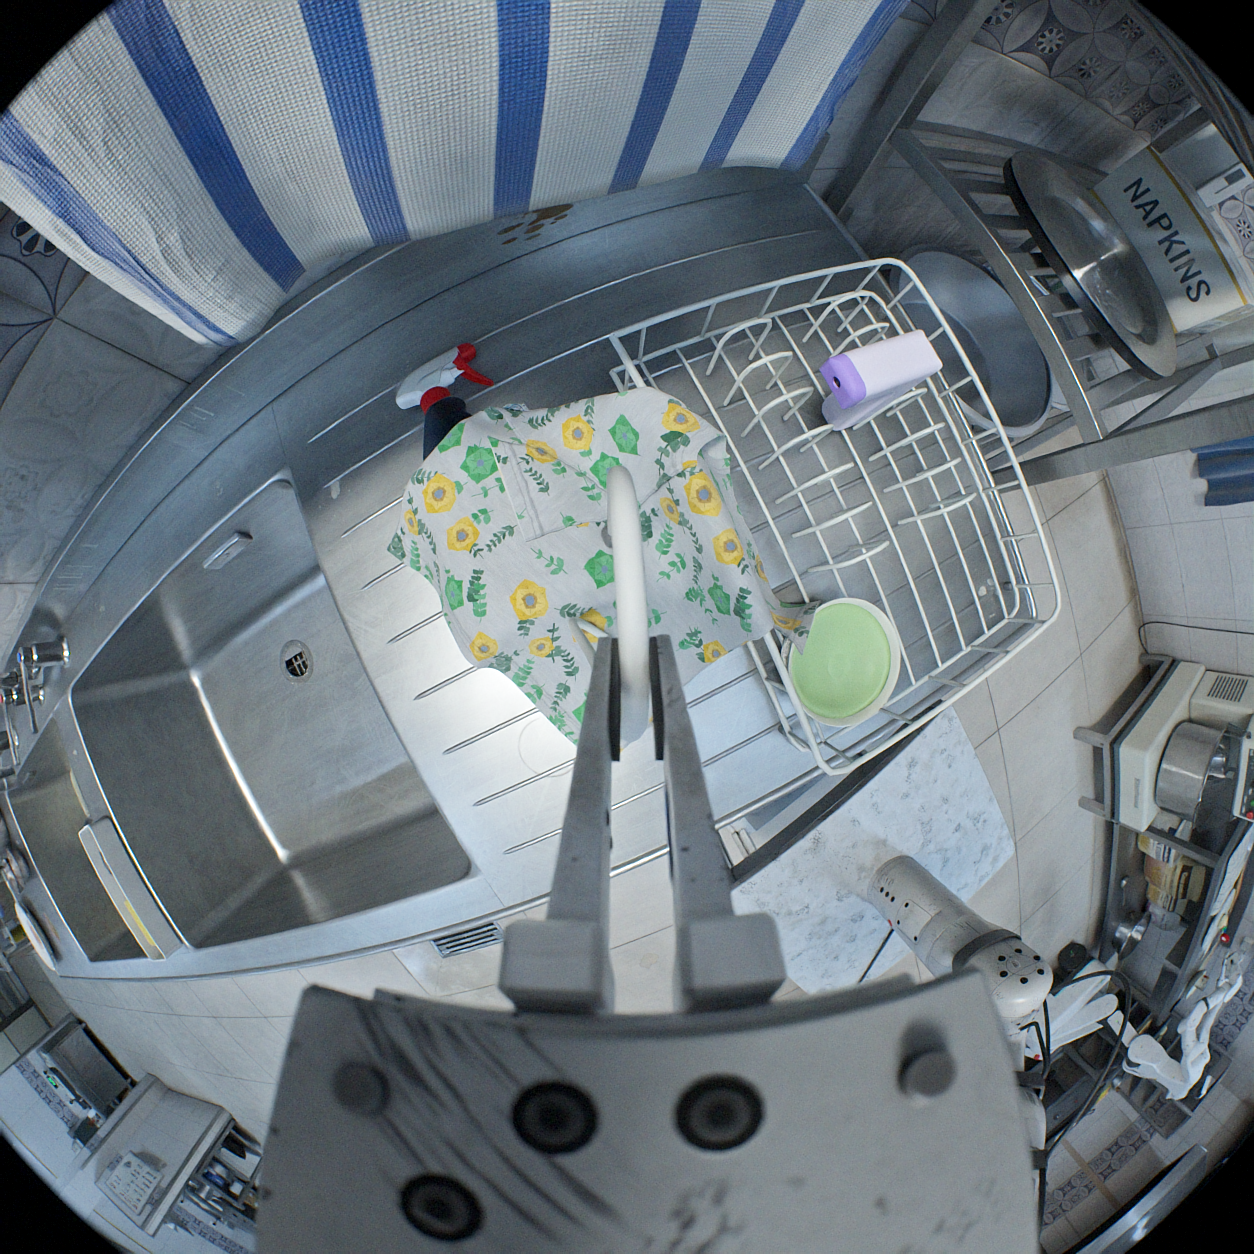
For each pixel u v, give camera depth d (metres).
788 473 0.435
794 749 0.466
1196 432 0.192
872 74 0.237
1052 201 0.281
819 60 0.068
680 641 0.449
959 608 0.466
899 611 0.463
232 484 0.430
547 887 0.465
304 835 0.803
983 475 0.460
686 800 0.077
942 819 0.578
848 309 0.443
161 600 0.469
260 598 0.713
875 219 0.588
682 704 0.100
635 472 0.397
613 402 0.367
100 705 0.499
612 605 0.425
